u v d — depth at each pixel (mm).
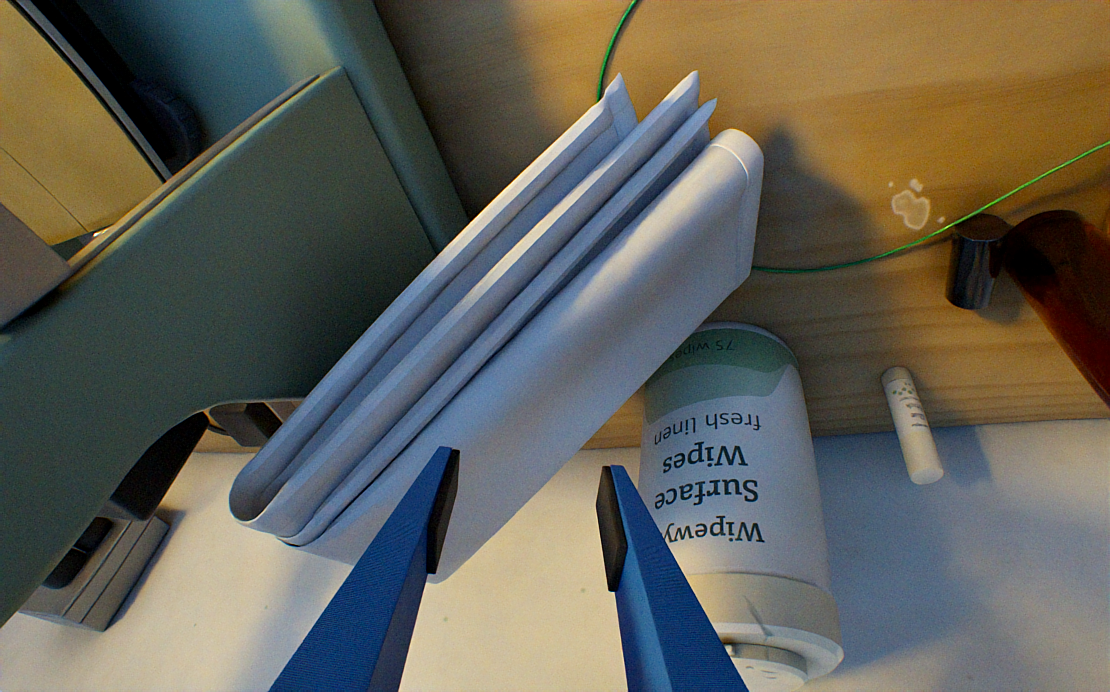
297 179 176
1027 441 349
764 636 210
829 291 309
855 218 272
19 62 171
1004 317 296
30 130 191
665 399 322
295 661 62
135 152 192
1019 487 330
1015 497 326
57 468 99
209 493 571
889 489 361
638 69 240
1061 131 219
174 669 418
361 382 176
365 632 69
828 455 396
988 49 202
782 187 269
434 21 237
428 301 176
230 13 192
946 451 365
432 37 243
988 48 202
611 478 127
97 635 469
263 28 195
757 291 319
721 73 234
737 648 218
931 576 311
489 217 178
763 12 211
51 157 200
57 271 99
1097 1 187
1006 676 265
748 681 235
